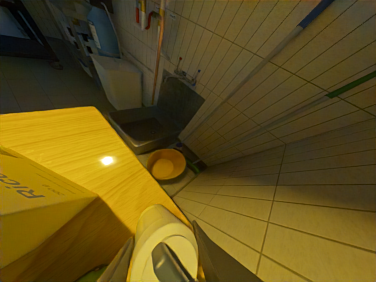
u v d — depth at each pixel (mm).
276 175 345
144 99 1349
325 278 123
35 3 1437
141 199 170
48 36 1722
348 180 206
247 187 377
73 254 116
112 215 146
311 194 222
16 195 64
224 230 265
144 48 862
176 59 707
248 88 511
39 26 1601
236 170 582
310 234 166
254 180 392
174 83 830
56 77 1285
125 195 166
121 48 1046
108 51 993
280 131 513
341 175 222
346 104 347
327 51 321
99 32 866
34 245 101
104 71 850
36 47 1261
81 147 189
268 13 359
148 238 72
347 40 293
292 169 327
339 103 355
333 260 131
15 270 100
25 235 74
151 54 843
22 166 112
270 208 248
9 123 174
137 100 1294
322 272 128
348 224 152
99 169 176
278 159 431
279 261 158
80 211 138
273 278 146
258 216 246
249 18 394
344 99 345
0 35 1174
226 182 515
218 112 697
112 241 132
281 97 447
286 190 268
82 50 988
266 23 373
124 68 936
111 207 151
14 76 1090
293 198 237
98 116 244
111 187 166
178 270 52
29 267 103
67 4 818
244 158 692
